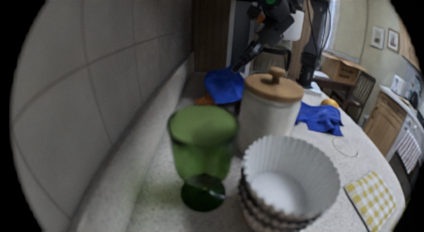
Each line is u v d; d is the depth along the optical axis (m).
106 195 0.148
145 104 0.285
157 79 0.339
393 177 0.251
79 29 0.104
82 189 0.123
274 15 0.333
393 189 0.219
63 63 0.095
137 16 0.209
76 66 0.113
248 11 0.336
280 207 0.190
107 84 0.168
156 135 0.322
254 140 0.296
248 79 0.289
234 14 0.455
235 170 0.298
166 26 0.350
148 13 0.244
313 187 0.195
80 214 0.105
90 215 0.114
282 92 0.249
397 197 0.192
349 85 1.529
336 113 0.467
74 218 0.099
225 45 0.723
